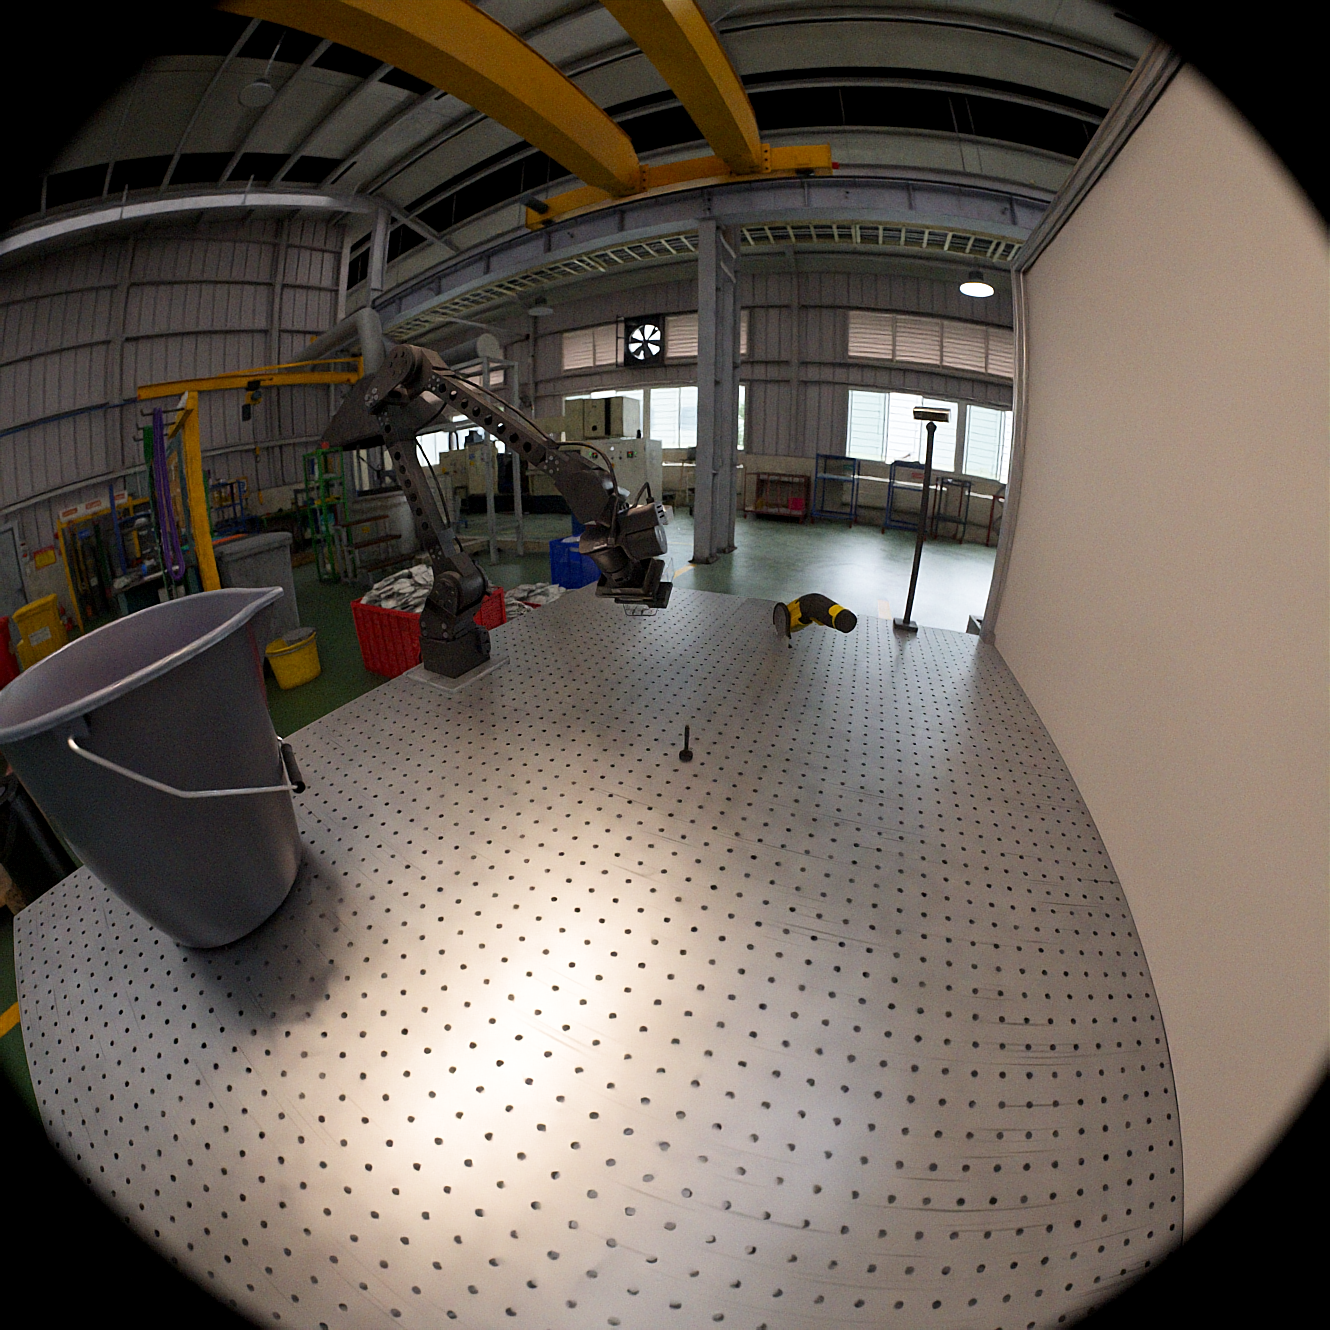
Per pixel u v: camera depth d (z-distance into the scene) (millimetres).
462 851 410
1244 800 155
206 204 2534
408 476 652
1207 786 207
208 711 220
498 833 439
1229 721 194
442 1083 198
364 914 318
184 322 4006
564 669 809
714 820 470
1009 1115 146
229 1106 114
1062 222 374
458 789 498
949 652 903
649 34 1167
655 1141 178
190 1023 155
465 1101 189
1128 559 396
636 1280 87
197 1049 139
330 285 6643
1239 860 141
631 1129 190
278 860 295
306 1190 88
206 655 217
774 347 9322
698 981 296
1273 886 95
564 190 6239
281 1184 82
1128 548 395
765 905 365
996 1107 156
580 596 1230
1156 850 257
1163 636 315
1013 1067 180
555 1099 202
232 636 248
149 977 166
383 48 796
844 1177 142
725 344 4734
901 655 885
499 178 5700
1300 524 106
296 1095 150
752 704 703
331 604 3794
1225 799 179
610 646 910
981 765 532
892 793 497
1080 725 487
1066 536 590
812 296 8439
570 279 9646
